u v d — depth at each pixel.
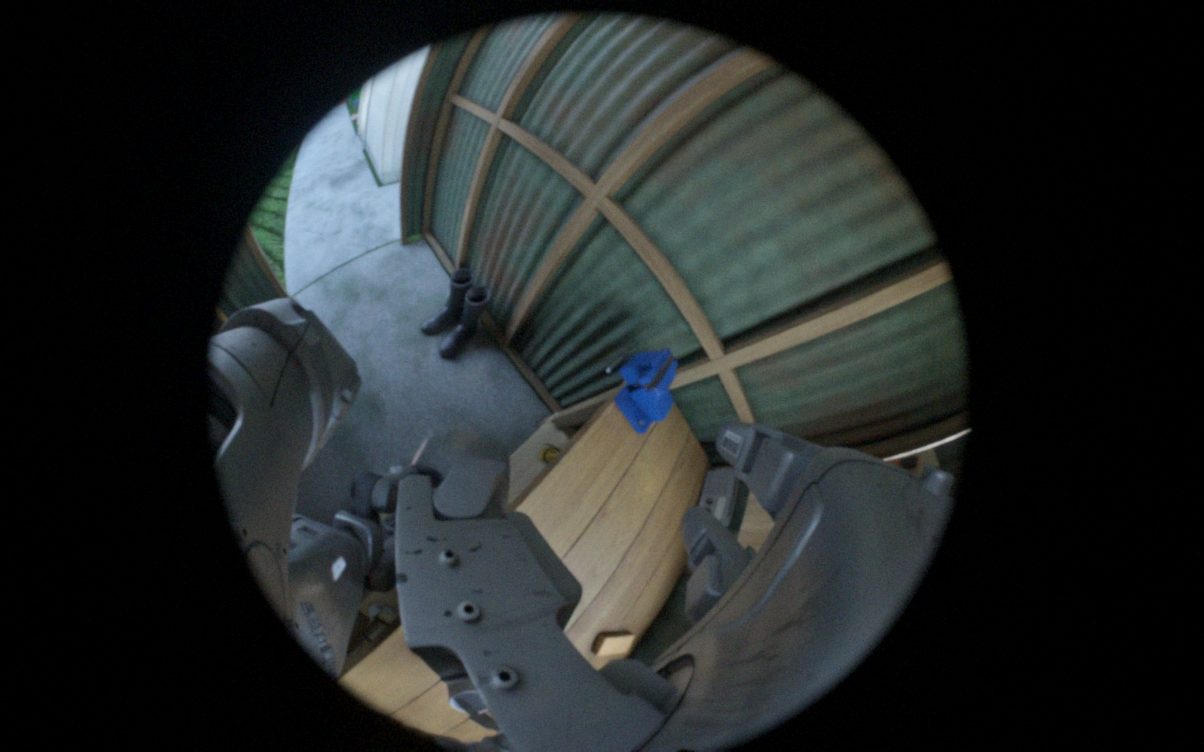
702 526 0.092
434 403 1.005
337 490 0.566
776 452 0.051
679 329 0.617
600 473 0.467
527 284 0.900
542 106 0.307
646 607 0.425
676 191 0.368
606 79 0.183
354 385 0.083
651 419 0.560
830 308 0.284
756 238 0.338
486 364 1.229
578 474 0.437
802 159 0.139
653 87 0.171
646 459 0.556
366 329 0.825
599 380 1.011
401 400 0.900
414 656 0.125
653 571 0.472
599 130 0.330
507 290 1.008
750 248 0.358
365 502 0.285
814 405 0.448
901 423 0.211
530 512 0.361
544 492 0.387
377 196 0.851
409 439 0.883
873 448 0.299
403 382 0.924
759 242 0.336
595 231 0.574
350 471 0.643
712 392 0.682
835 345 0.325
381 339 0.878
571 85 0.225
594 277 0.679
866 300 0.195
